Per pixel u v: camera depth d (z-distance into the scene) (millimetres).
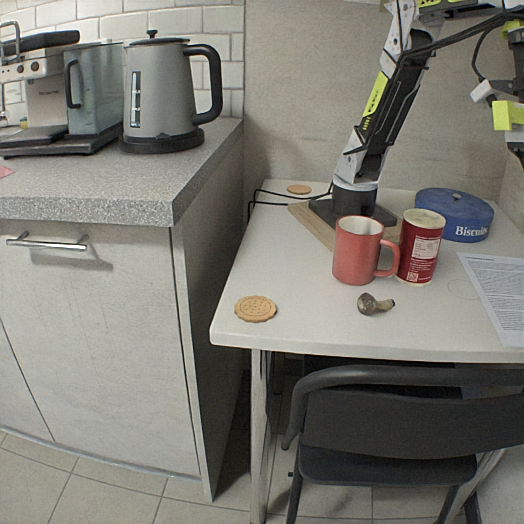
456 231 831
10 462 1088
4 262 727
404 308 638
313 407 515
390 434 508
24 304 772
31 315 784
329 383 472
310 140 1108
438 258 780
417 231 648
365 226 711
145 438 932
